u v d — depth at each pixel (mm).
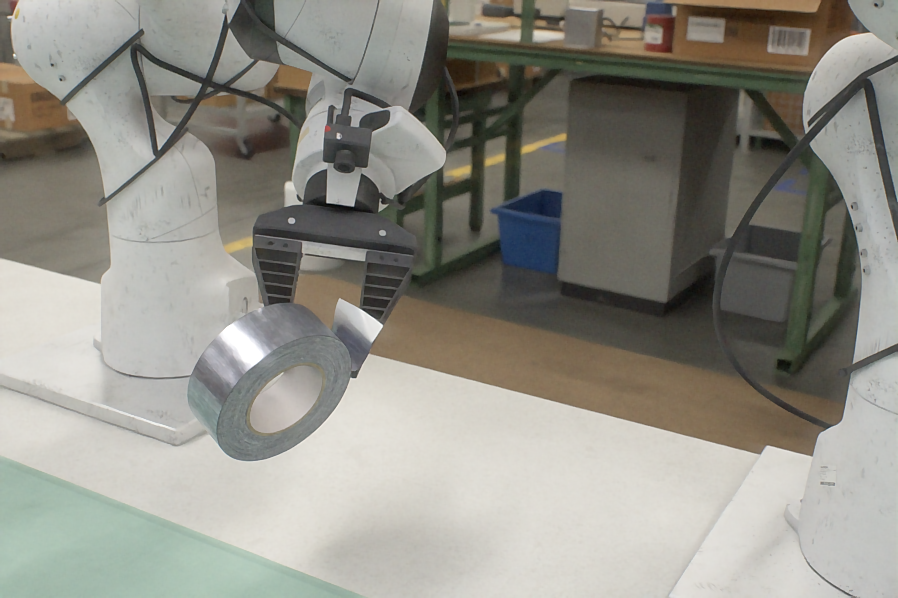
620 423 1055
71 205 4632
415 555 828
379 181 894
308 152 875
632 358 3155
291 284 833
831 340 3347
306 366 775
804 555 808
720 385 2986
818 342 3311
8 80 5499
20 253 3974
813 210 2998
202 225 1074
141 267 1063
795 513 849
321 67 863
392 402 1087
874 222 714
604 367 3086
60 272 3779
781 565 797
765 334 3382
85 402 1035
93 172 5219
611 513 894
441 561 821
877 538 749
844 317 3548
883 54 705
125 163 1028
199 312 1089
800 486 910
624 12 3548
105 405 1024
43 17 981
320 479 935
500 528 867
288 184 3834
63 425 1020
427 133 865
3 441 986
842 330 3433
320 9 832
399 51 853
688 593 760
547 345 3234
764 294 3469
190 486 918
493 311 3516
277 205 4719
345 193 848
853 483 761
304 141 891
